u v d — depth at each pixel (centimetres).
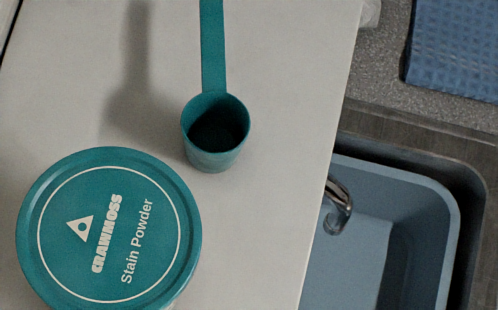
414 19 132.0
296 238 62.4
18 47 66.1
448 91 128.7
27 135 64.4
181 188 53.3
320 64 65.5
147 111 64.7
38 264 52.4
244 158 63.8
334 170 133.9
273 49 65.8
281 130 64.3
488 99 128.1
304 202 63.0
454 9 132.0
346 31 66.2
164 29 66.3
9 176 63.7
